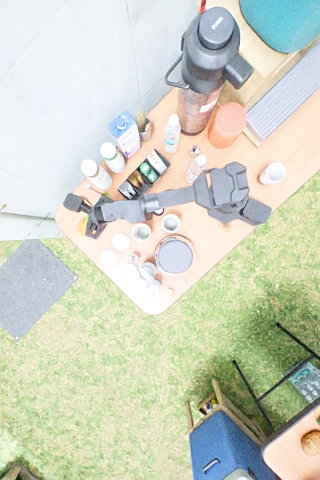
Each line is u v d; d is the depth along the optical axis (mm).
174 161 830
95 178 704
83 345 1705
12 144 557
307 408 940
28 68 441
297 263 1594
